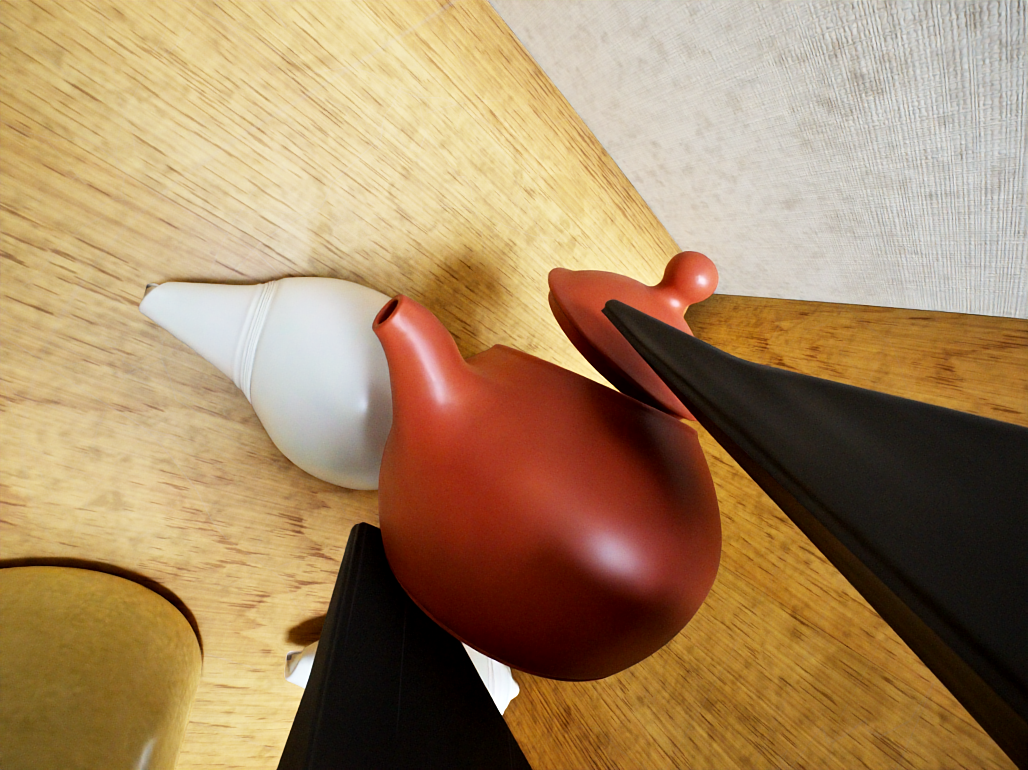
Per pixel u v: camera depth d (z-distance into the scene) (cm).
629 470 6.1
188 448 13.7
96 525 12.6
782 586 18.5
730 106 14.9
